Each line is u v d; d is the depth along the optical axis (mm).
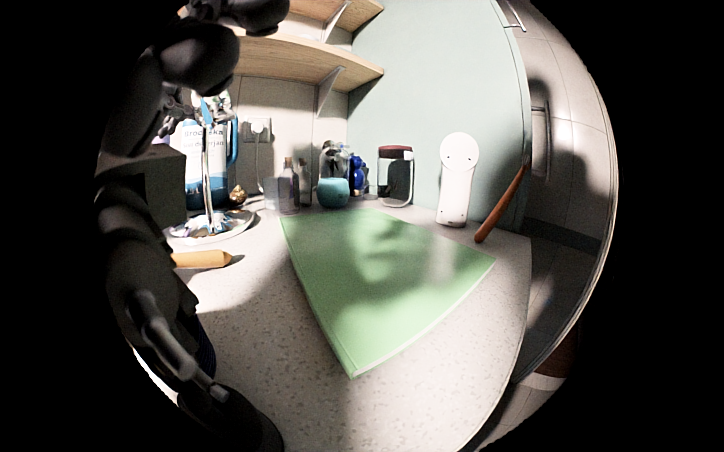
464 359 57
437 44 270
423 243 176
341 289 104
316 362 61
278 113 451
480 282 118
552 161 358
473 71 233
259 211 298
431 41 278
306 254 144
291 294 106
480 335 69
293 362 58
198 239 146
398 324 77
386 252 156
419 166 388
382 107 452
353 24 437
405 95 381
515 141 210
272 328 76
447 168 251
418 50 314
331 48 308
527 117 181
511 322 71
